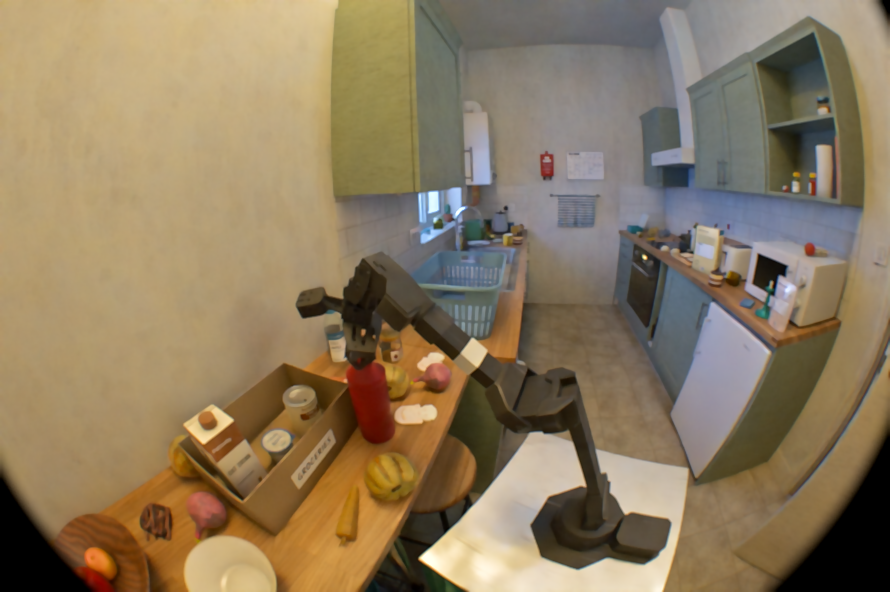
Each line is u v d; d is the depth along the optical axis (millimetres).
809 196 427
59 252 164
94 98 200
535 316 2817
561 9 1882
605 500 255
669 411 1126
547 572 206
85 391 157
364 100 816
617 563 172
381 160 826
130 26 220
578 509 297
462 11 2074
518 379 333
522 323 2697
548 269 3044
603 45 2401
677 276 1385
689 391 952
